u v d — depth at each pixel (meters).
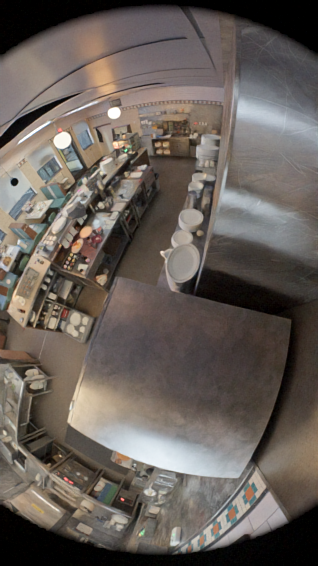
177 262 0.772
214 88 2.139
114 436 0.363
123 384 0.447
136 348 0.494
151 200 3.747
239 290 0.510
